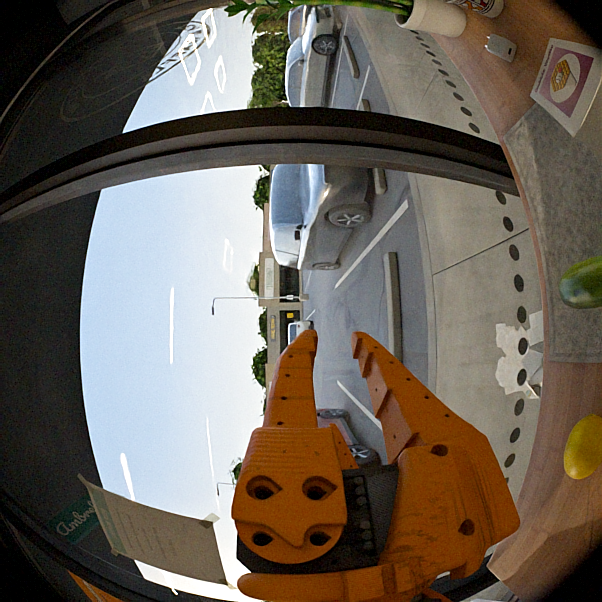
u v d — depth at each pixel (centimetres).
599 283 11.2
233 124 34.9
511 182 41.3
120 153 34.7
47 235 119.3
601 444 8.1
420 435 6.0
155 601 22.1
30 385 96.2
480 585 22.3
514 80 17.8
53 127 95.8
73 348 149.7
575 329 16.7
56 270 132.6
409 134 35.7
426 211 218.4
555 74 9.4
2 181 65.4
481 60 22.0
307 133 37.0
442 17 20.0
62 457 106.6
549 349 20.7
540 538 10.7
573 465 9.9
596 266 11.6
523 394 99.5
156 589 27.0
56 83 76.8
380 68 259.6
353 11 293.1
